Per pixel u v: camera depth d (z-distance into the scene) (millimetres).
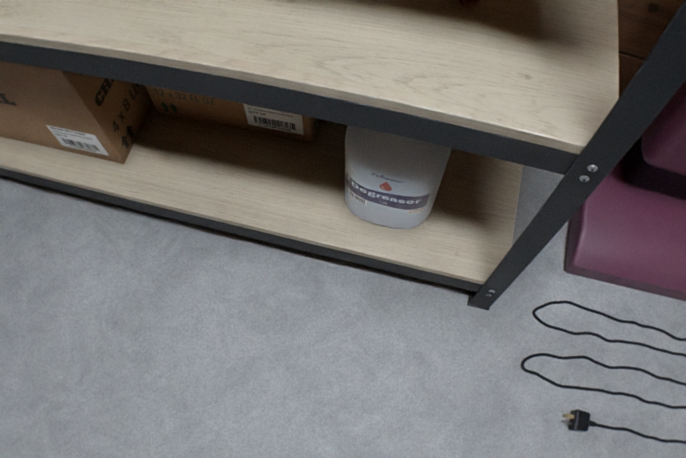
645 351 978
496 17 569
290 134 984
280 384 960
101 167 977
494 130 525
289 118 937
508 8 575
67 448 909
